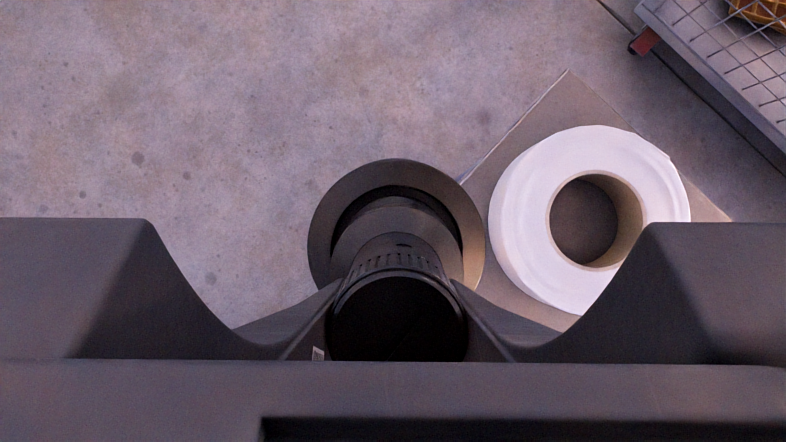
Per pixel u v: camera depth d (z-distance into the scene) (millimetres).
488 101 1384
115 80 1361
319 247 201
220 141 1363
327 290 128
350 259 158
